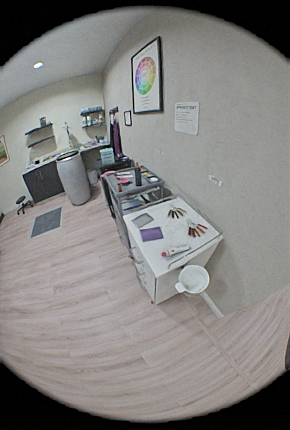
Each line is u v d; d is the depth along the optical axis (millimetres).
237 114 350
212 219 742
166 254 532
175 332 838
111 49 727
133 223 706
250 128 333
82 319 900
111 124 1905
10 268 1147
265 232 424
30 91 1000
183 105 577
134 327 891
